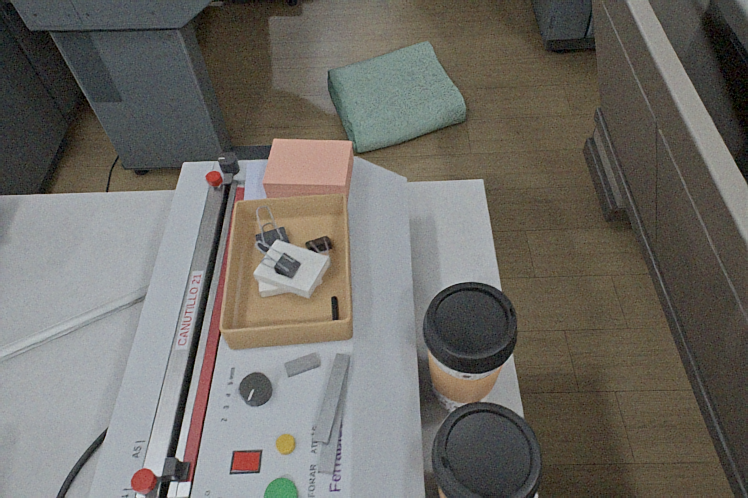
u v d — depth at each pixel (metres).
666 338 1.680
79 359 0.694
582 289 1.789
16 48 1.958
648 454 1.485
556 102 2.330
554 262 1.854
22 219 0.832
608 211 1.818
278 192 0.636
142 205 0.841
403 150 2.195
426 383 0.659
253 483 0.474
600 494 1.431
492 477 0.453
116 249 0.793
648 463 1.472
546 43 2.450
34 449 0.631
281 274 0.562
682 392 1.581
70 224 0.824
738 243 0.790
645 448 1.494
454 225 0.799
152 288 0.594
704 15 1.293
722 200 0.813
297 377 0.528
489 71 2.468
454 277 0.746
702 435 1.510
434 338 0.522
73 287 0.758
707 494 1.426
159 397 0.523
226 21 2.767
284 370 0.533
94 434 0.638
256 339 0.533
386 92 2.236
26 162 1.972
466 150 2.182
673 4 1.420
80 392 0.668
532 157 2.146
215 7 2.844
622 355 1.651
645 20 1.059
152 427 0.507
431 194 0.836
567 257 1.864
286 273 0.556
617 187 1.793
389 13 2.765
